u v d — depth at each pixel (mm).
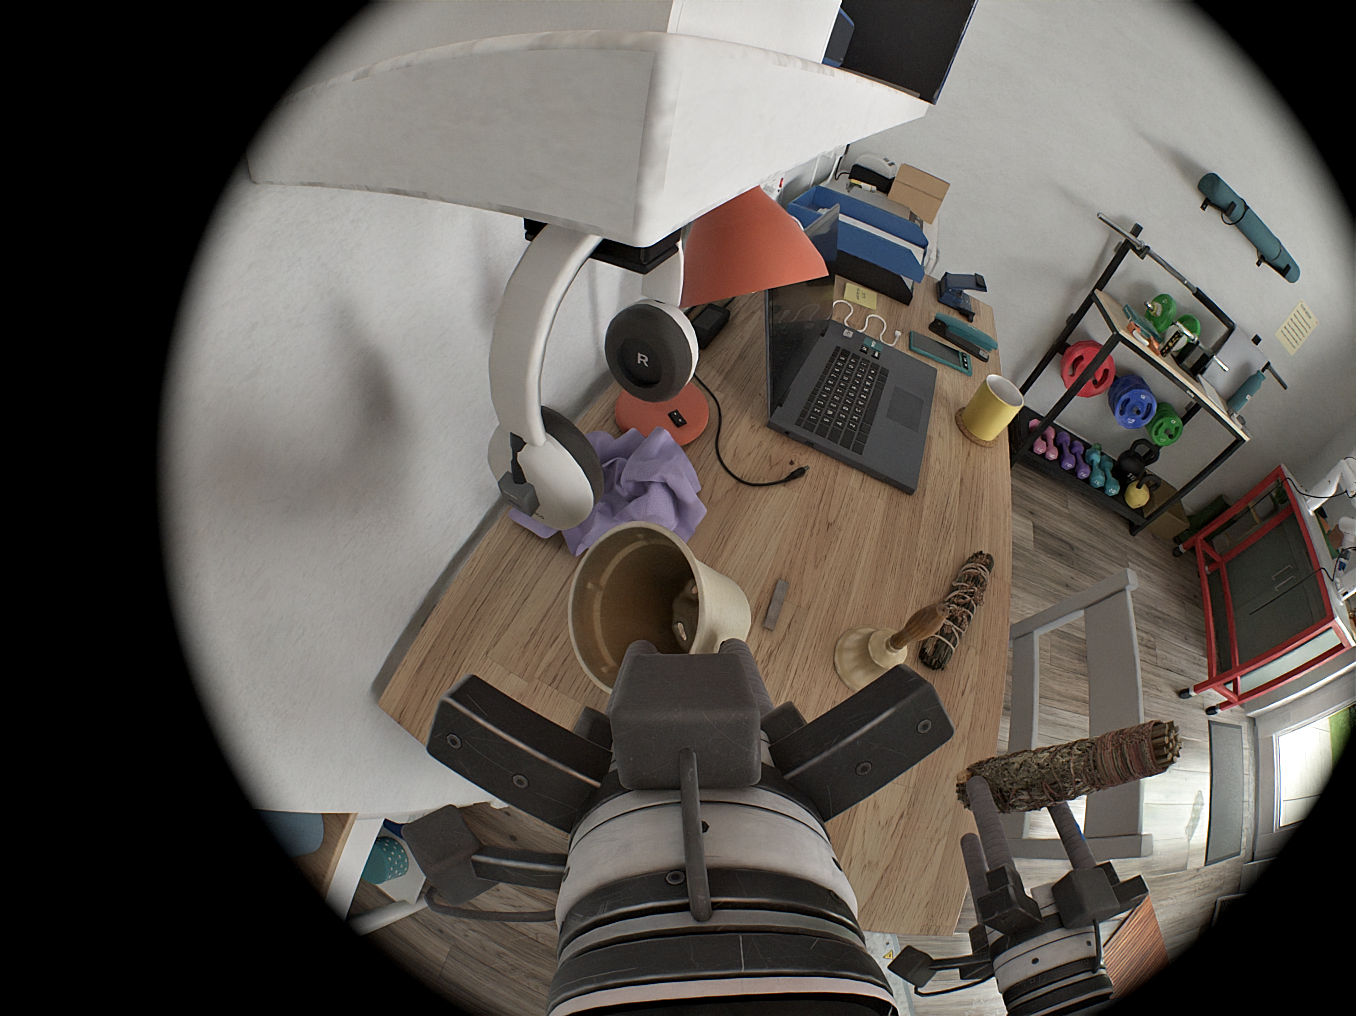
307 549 204
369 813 339
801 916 51
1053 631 1422
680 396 600
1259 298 1151
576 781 85
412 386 278
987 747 425
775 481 577
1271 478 1307
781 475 593
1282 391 1334
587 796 85
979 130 1298
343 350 197
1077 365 1717
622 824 69
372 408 242
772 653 447
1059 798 219
